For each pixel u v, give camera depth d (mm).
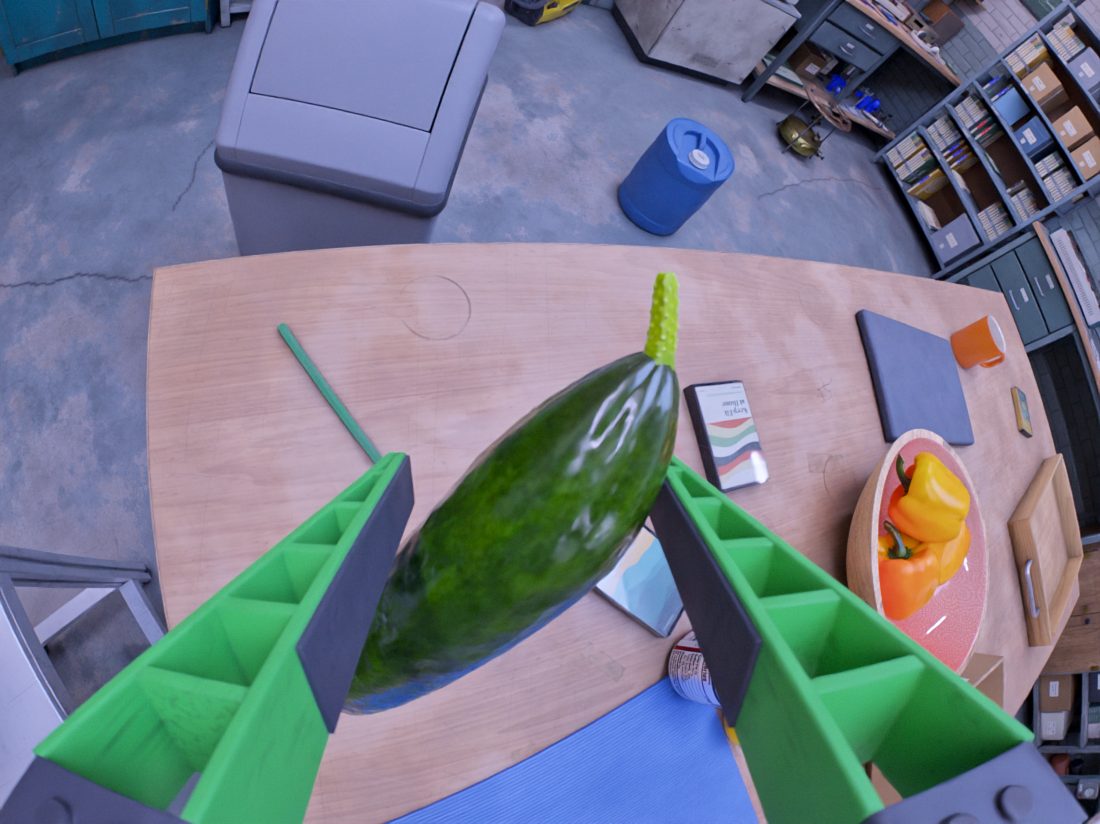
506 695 363
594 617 407
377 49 534
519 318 465
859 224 2356
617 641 408
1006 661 637
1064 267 1700
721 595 66
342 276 414
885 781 417
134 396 969
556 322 478
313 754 52
